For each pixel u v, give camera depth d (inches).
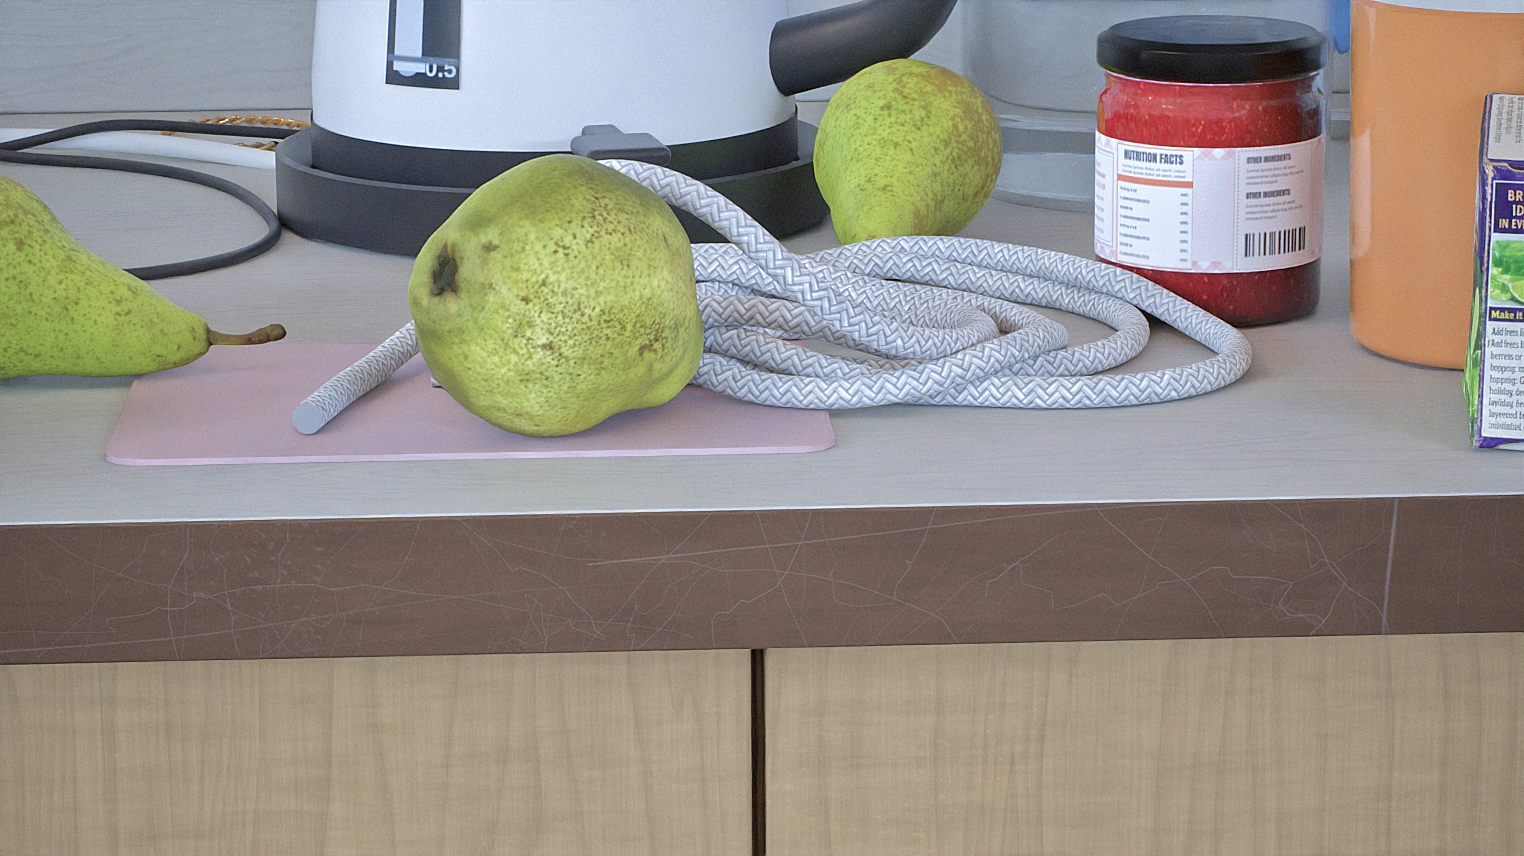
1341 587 39.78
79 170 57.36
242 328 47.31
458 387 41.11
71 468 41.06
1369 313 45.23
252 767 40.91
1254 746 41.37
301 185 52.19
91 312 44.05
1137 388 43.13
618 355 40.84
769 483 40.27
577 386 40.93
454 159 51.01
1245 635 39.84
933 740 41.20
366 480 40.50
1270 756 41.41
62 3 61.66
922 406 43.34
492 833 41.19
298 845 41.11
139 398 43.67
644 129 51.01
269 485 40.34
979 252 48.49
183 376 44.66
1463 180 44.03
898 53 51.98
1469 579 39.82
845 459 41.17
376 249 51.26
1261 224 46.57
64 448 41.86
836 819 41.33
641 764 41.10
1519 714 41.44
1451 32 43.72
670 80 51.07
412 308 40.83
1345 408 43.10
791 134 53.14
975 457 41.21
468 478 40.55
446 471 40.82
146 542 39.10
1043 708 41.18
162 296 44.61
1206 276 46.63
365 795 41.03
